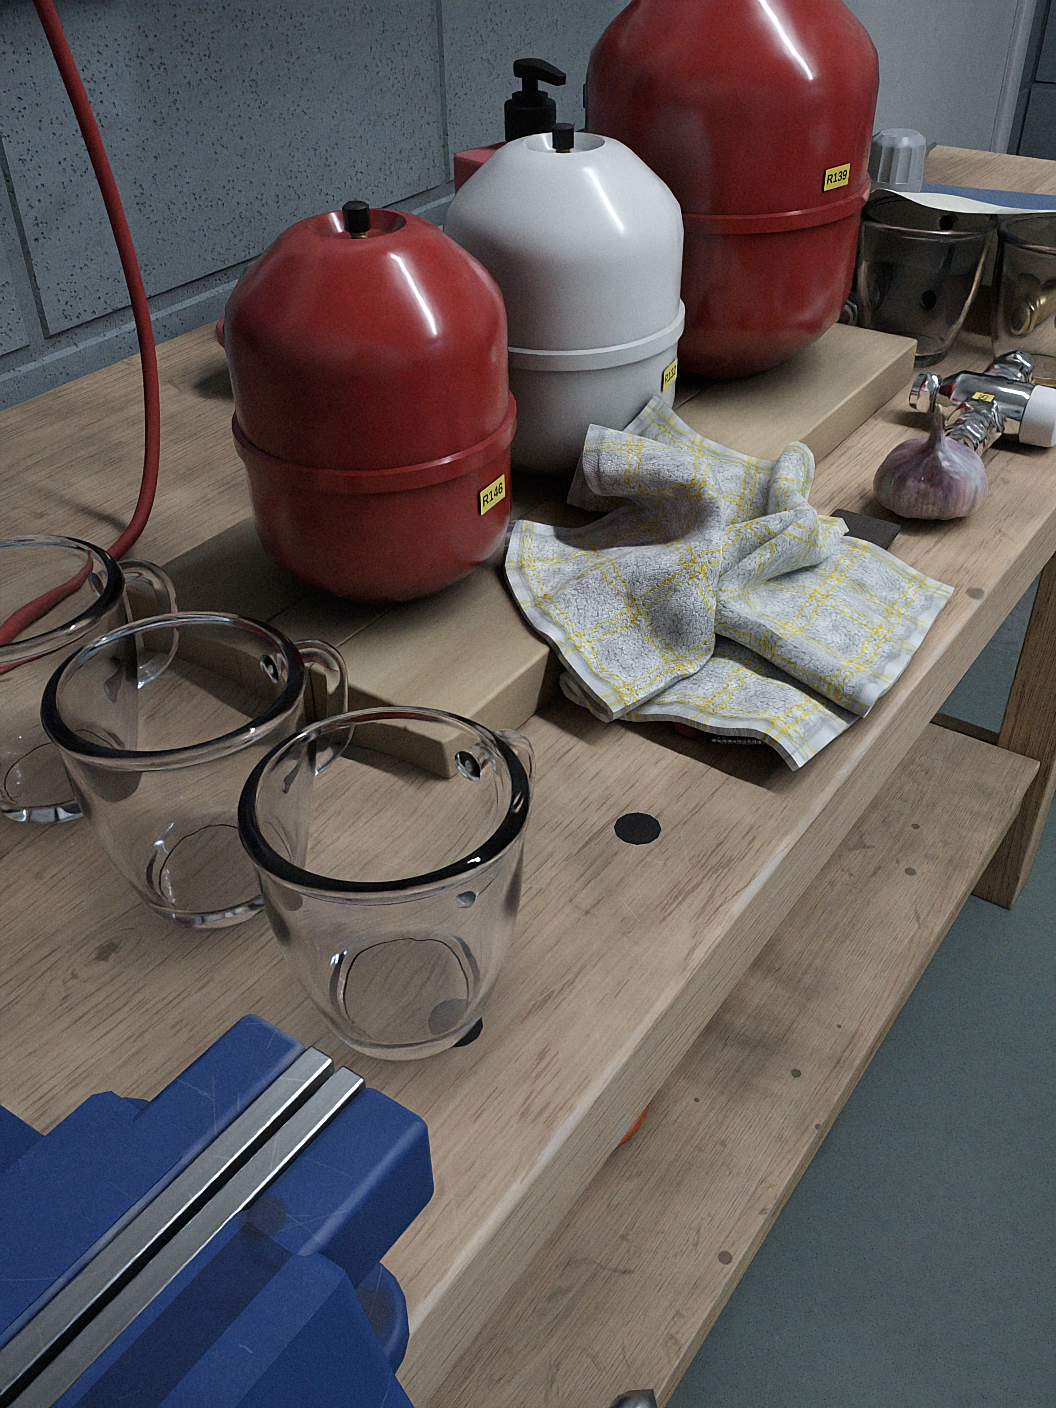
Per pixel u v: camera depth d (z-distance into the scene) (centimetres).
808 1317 125.1
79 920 48.4
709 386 79.0
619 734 56.7
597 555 61.6
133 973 46.3
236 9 91.9
